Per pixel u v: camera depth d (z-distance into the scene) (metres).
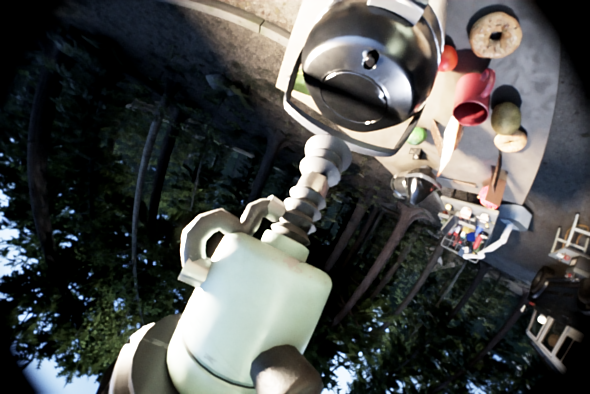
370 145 0.124
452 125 0.237
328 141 0.056
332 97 0.135
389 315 5.235
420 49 0.053
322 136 0.056
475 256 1.313
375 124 0.147
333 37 0.069
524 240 1.040
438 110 0.270
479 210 0.773
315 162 0.054
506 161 0.201
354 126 0.178
